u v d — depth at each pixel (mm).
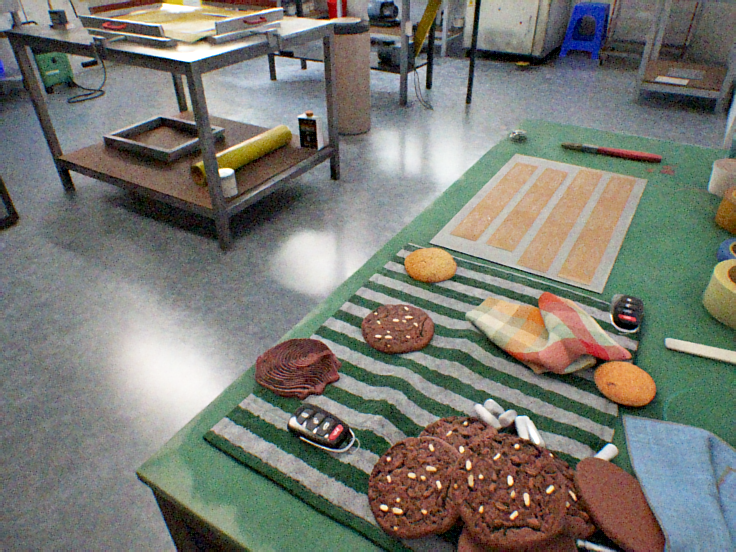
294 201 2695
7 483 1379
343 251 2297
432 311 681
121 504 1327
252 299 2020
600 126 3566
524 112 3825
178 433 532
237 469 497
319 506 460
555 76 4627
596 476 451
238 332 1863
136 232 2450
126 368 1721
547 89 4300
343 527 449
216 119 3156
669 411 549
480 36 5026
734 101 3549
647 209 913
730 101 3929
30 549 1235
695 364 604
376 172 2981
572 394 563
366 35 3198
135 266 2216
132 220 2546
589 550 421
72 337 1850
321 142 2744
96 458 1439
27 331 1879
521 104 3981
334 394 566
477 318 644
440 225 875
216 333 1860
